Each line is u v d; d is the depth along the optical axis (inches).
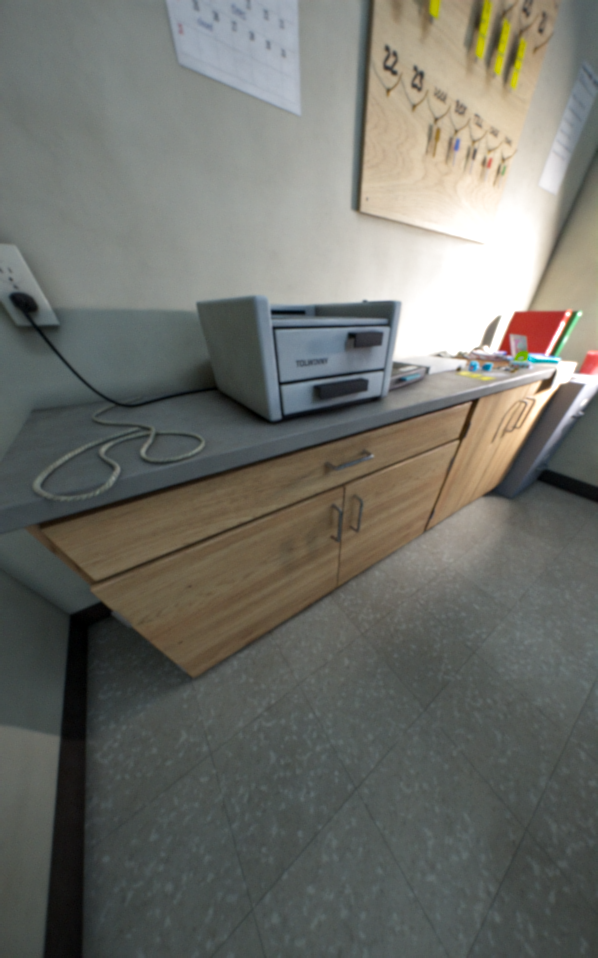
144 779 25.95
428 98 26.87
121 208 19.92
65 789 23.39
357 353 20.74
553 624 39.09
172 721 29.65
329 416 21.81
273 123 22.04
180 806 24.54
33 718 23.78
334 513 28.38
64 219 18.74
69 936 18.57
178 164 20.34
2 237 17.73
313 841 22.93
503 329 59.73
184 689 32.17
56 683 28.17
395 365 41.17
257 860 22.13
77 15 15.28
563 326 53.22
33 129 16.35
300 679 33.10
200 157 20.78
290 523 24.86
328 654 35.54
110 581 17.31
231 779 25.97
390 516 37.42
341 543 33.19
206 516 18.92
